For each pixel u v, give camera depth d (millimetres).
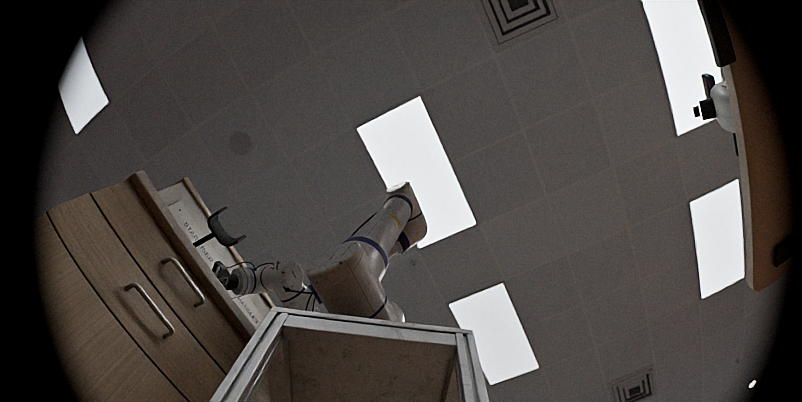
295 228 2943
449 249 2993
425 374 718
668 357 3436
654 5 2236
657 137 2604
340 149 2692
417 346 643
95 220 595
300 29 2373
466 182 2773
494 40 2381
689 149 2629
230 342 816
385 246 1023
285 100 2560
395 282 3123
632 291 3128
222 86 2520
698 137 2589
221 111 2589
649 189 2763
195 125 2629
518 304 3189
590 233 2918
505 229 2917
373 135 2641
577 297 3155
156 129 2639
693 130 2559
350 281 808
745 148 631
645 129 2585
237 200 2857
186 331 707
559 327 3282
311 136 2658
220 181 2799
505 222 2893
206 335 755
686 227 2882
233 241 1312
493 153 2685
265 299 1765
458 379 589
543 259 3015
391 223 1123
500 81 2490
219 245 1612
